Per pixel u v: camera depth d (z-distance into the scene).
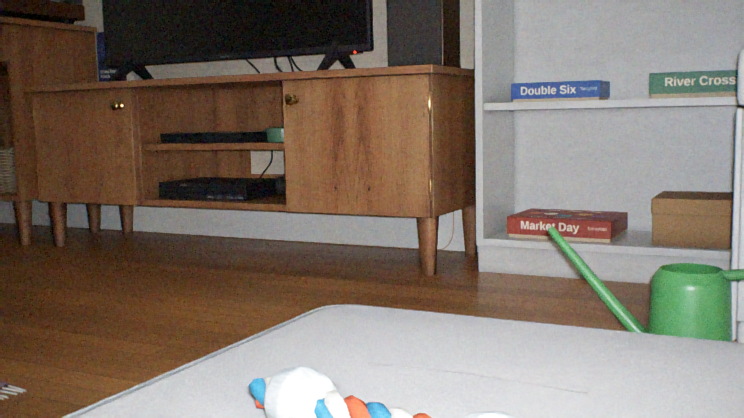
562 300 1.717
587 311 1.618
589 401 0.691
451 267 2.113
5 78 3.105
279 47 2.287
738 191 1.305
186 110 2.558
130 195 2.396
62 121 2.491
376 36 2.416
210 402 0.716
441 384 0.741
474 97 2.198
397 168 1.980
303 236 2.600
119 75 2.504
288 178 2.131
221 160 2.695
